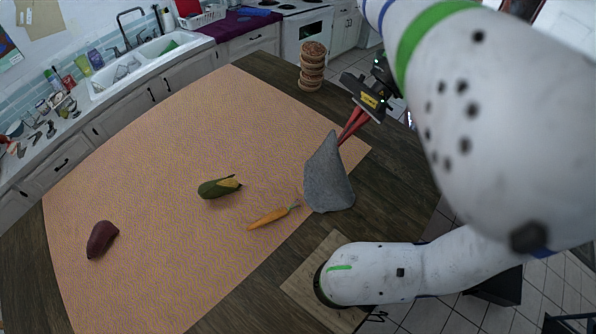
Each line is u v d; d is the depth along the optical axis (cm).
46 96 96.9
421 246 42.7
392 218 71.6
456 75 9.1
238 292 56.8
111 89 101.8
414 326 114.4
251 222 69.5
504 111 6.4
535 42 6.0
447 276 31.0
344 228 69.5
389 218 71.6
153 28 140.2
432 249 36.9
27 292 42.7
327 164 64.0
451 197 10.1
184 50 125.6
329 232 68.7
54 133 82.1
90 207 67.0
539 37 6.0
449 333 108.4
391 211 73.1
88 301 47.2
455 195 9.5
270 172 80.5
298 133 91.6
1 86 68.1
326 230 69.1
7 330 32.9
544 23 172.9
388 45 19.0
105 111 102.8
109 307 47.8
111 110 105.8
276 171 80.8
